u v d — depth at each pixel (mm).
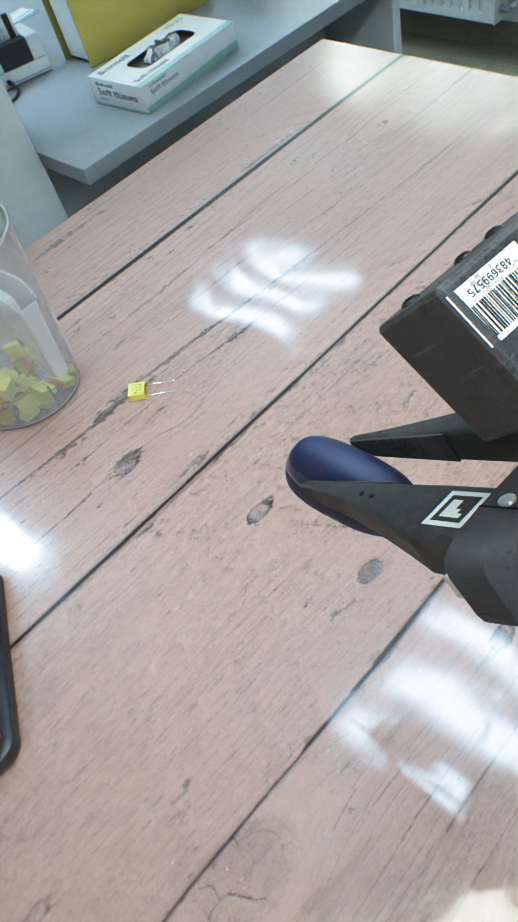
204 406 763
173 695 587
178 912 499
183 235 939
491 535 231
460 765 526
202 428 746
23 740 585
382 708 557
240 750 555
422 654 576
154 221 966
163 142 1558
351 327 798
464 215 878
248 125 1068
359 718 555
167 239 939
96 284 907
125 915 502
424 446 344
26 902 516
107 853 527
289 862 506
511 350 199
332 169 973
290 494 682
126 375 807
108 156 1233
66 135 1286
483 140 960
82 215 998
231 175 1000
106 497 713
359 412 727
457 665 567
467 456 329
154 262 916
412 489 298
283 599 621
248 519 673
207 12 1490
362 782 529
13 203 1279
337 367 767
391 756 536
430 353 215
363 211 912
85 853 529
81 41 1380
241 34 1410
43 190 1308
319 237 895
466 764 526
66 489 726
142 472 724
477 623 584
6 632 632
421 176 935
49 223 1347
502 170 917
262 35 1394
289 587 627
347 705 562
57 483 732
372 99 1058
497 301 201
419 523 272
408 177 938
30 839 540
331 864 502
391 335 221
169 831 529
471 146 956
